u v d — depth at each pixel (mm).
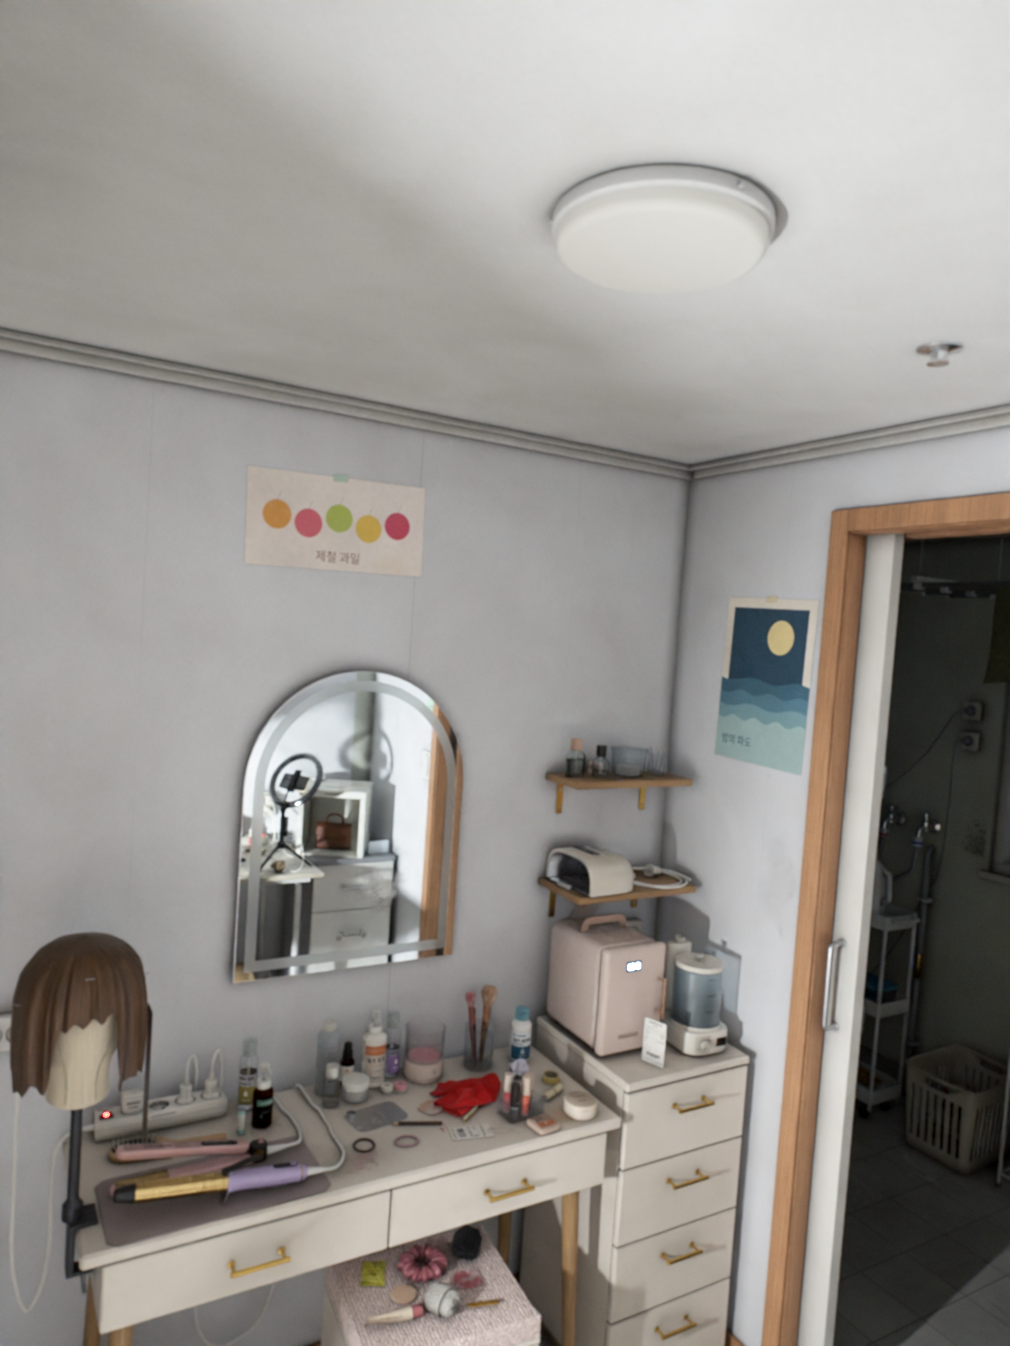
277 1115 1928
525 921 2387
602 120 877
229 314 1515
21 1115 1819
